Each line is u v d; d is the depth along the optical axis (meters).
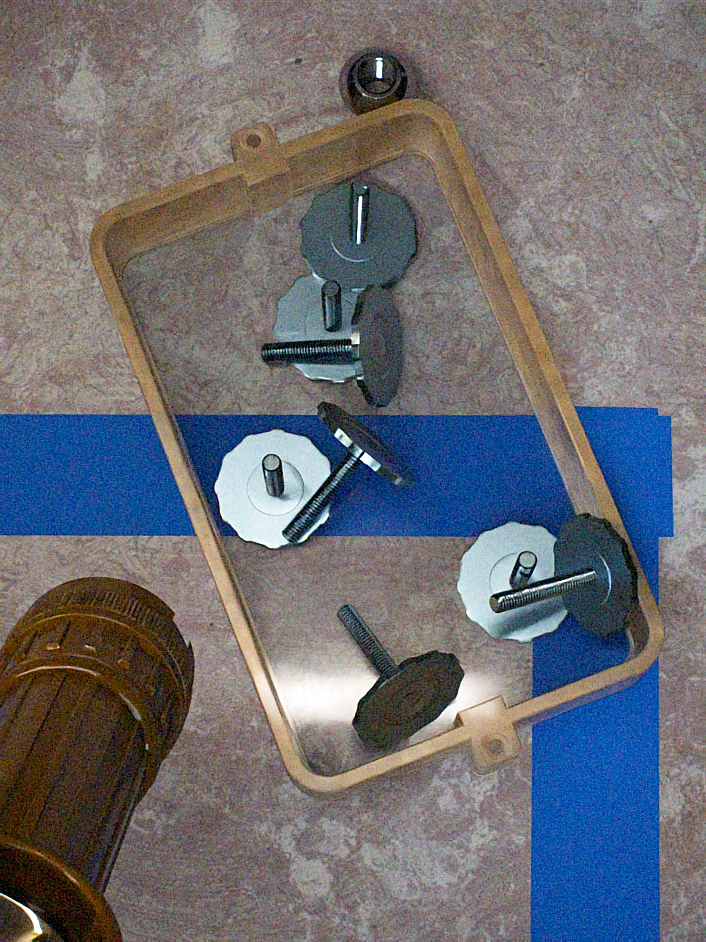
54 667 0.541
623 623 0.700
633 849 0.714
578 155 0.760
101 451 0.741
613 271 0.752
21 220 0.757
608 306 0.750
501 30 0.769
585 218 0.756
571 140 0.761
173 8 0.771
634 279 0.752
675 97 0.764
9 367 0.747
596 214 0.756
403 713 0.707
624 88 0.765
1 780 0.492
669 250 0.754
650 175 0.759
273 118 0.763
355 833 0.716
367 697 0.691
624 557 0.693
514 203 0.757
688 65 0.767
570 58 0.767
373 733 0.705
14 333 0.749
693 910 0.711
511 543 0.729
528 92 0.765
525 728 0.722
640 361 0.746
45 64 0.768
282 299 0.745
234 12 0.771
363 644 0.714
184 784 0.719
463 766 0.720
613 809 0.717
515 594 0.691
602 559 0.702
